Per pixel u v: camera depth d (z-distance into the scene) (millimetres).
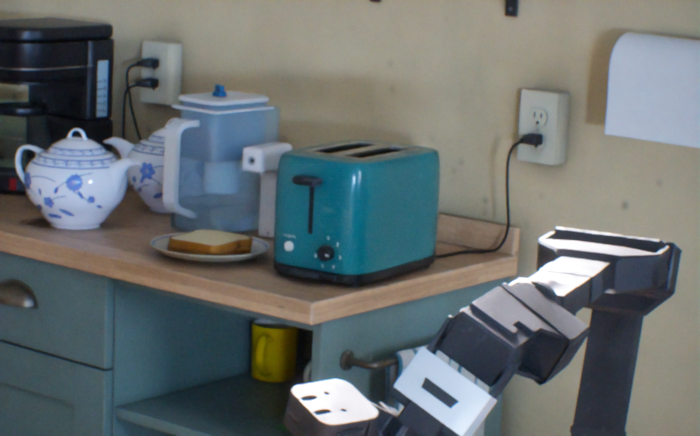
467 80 3212
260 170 3113
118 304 3063
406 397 1274
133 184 3361
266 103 3495
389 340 2928
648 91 2848
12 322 3192
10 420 3239
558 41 3090
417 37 3266
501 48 3161
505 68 3161
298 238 2876
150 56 3613
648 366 3057
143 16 3663
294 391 1235
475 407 1262
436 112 3260
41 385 3166
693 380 3007
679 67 2812
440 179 3271
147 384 3146
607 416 1587
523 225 3176
